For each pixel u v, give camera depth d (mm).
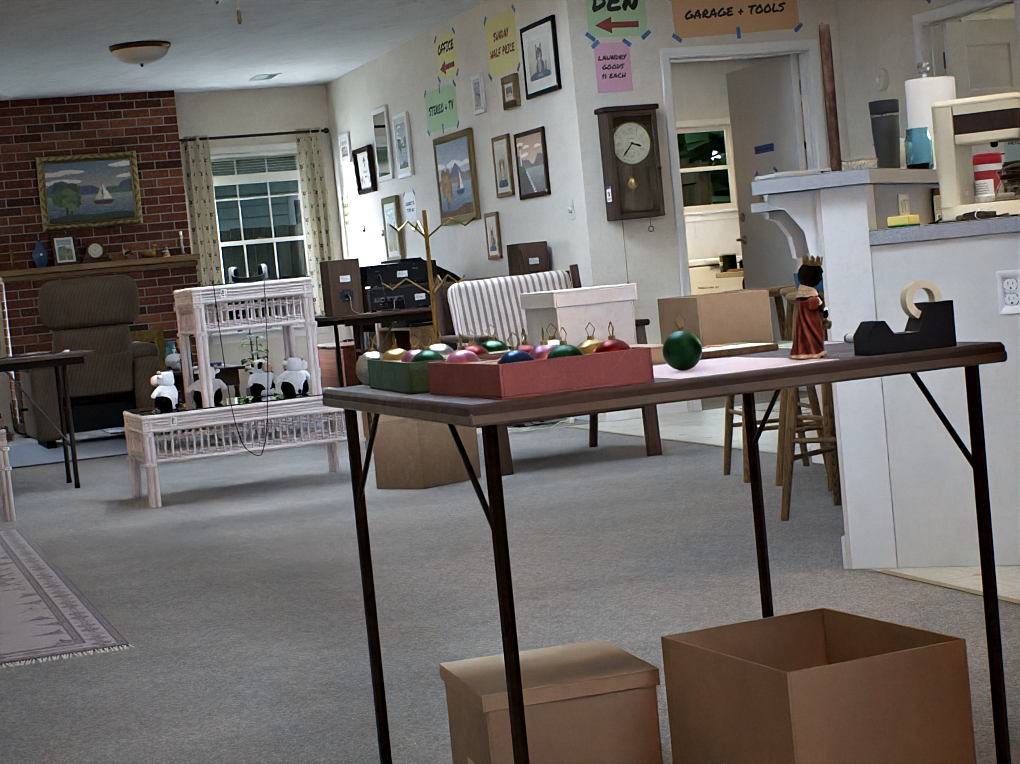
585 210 10866
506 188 12029
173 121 15419
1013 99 5184
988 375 5064
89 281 12940
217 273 15708
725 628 3301
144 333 15191
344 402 3297
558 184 11220
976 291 5056
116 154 15229
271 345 15970
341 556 6490
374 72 14624
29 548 7499
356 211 15572
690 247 17186
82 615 5707
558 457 9160
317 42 13312
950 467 5131
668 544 6048
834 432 6507
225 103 15792
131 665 4875
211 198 15673
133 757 3873
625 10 10902
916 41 10544
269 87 15893
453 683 3392
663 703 3898
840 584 5053
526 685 3234
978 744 3360
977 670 3922
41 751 4006
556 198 11276
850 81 11293
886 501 5213
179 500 8860
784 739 2900
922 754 2962
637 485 7712
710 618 4756
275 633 5136
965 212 5262
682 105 17125
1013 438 5051
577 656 3434
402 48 13865
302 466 9986
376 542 6758
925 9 10452
